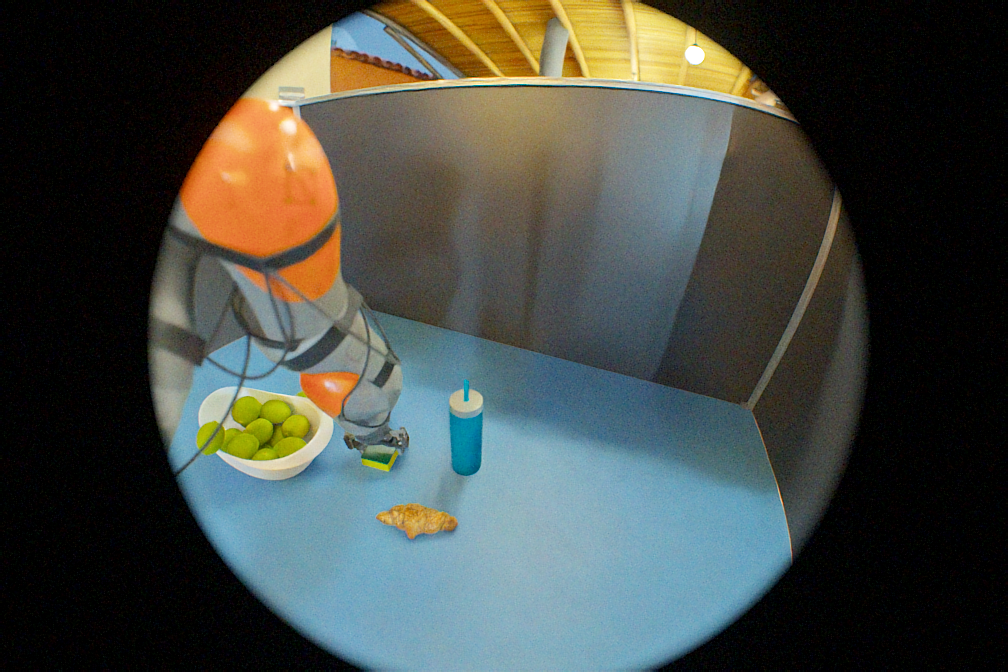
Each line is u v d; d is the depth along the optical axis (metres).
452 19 2.844
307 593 0.473
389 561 0.548
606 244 0.951
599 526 0.639
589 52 3.238
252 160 0.183
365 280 1.385
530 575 0.547
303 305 0.305
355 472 0.710
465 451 0.686
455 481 0.715
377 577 0.520
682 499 0.699
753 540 0.600
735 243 0.815
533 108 0.847
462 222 1.090
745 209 0.769
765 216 0.756
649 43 2.765
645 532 0.628
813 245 0.733
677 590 0.522
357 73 3.623
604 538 0.616
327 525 0.592
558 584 0.535
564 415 0.930
